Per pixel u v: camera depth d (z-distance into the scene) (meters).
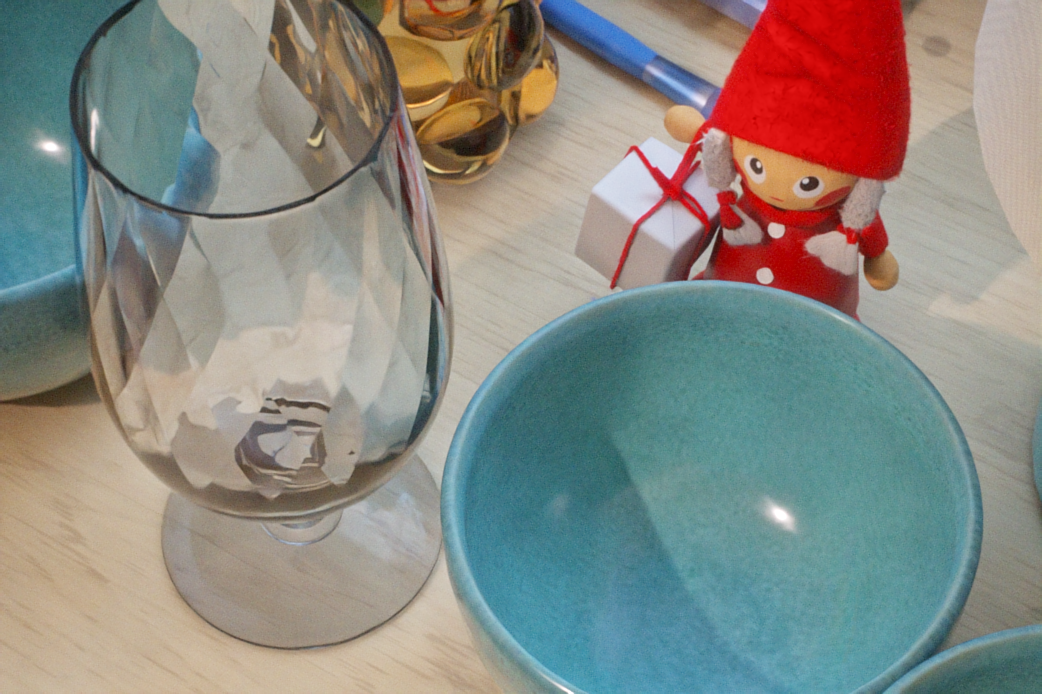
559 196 0.724
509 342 0.696
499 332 0.697
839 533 0.639
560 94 0.745
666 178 0.650
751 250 0.651
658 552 0.647
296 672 0.639
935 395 0.594
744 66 0.618
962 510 0.580
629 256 0.658
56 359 0.637
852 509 0.636
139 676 0.638
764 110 0.615
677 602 0.641
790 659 0.631
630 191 0.652
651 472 0.648
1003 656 0.561
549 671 0.553
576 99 0.744
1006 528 0.664
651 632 0.637
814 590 0.639
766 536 0.647
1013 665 0.565
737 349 0.628
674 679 0.629
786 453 0.643
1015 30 0.527
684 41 0.757
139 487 0.669
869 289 0.706
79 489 0.668
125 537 0.660
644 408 0.640
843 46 0.593
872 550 0.631
